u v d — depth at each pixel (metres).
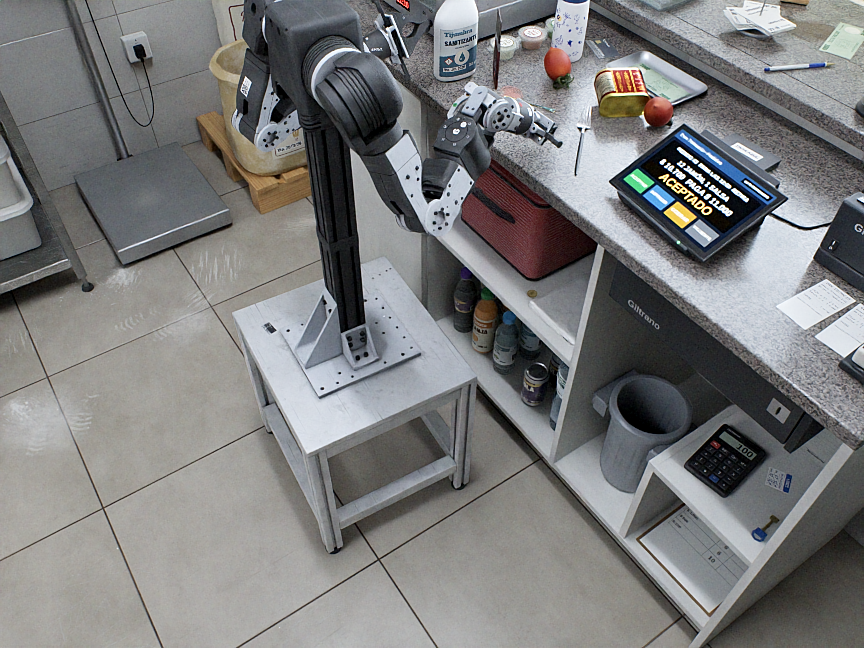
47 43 2.479
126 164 2.778
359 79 1.028
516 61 1.686
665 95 1.583
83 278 2.422
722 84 1.624
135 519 1.907
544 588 1.792
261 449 2.050
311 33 1.082
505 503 1.943
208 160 2.941
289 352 1.665
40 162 2.715
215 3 2.584
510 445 2.062
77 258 2.354
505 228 1.754
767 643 1.708
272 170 2.639
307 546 1.861
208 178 2.863
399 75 1.662
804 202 1.352
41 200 2.167
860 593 1.788
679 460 1.522
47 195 2.168
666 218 1.275
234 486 1.972
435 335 1.701
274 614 1.747
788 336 1.135
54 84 2.573
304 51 1.091
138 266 2.534
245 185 2.835
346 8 1.108
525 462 2.026
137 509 1.926
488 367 2.095
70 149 2.748
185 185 2.695
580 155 1.433
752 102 1.576
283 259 2.561
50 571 1.814
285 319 1.732
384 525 1.900
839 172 1.413
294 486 1.973
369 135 1.105
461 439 1.779
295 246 2.606
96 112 2.717
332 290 1.525
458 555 1.847
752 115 1.543
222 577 1.806
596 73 1.653
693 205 1.267
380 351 1.656
